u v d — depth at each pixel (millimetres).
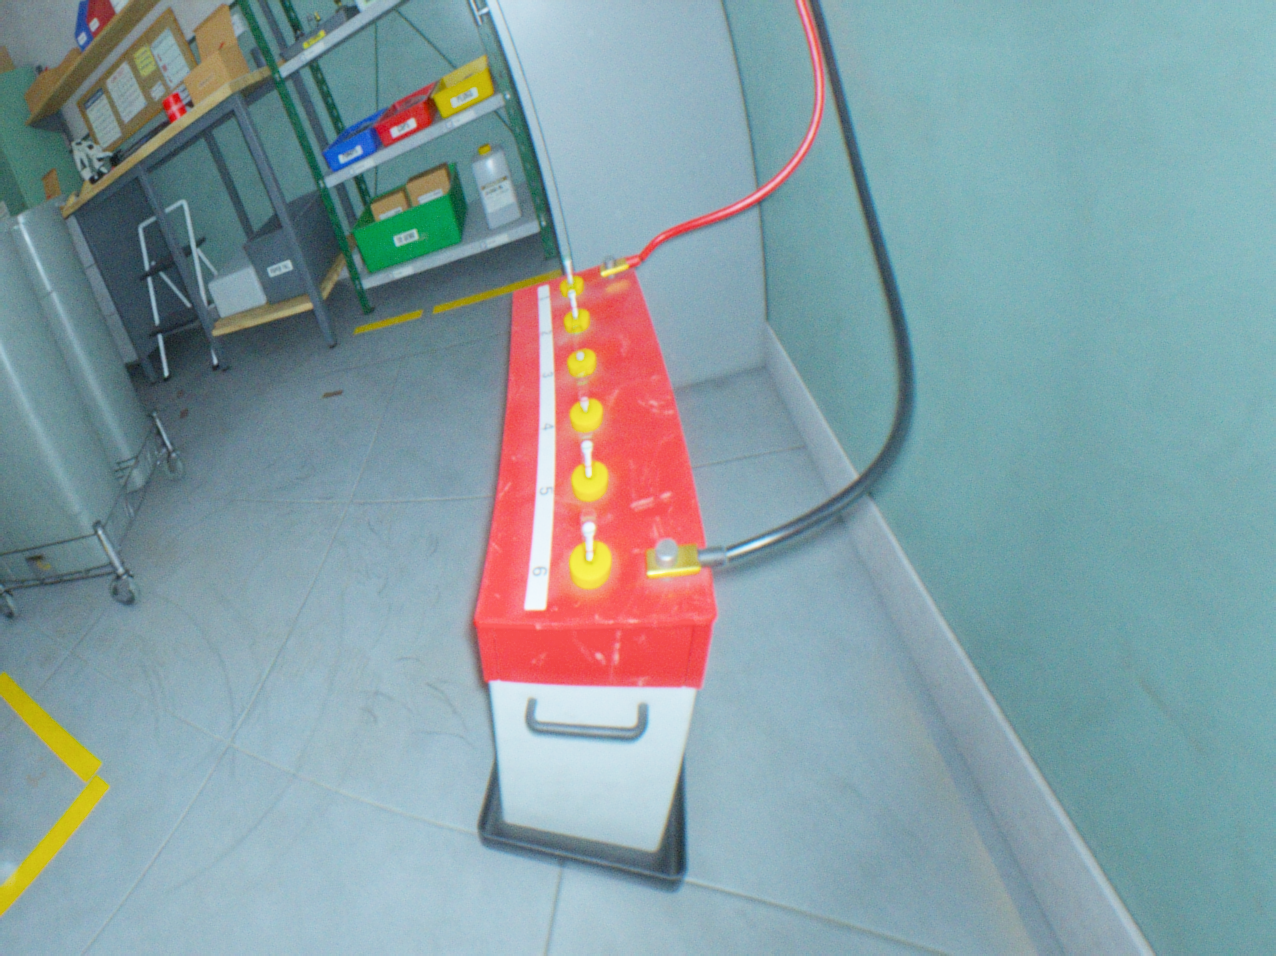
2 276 1143
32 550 1226
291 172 2223
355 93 1870
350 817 466
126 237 2626
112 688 934
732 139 405
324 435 1310
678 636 169
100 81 2817
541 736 272
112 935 456
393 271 1630
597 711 226
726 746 203
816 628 188
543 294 551
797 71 237
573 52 575
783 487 302
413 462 992
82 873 568
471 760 426
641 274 587
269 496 1232
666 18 438
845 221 202
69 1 2749
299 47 1604
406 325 1509
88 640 1116
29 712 973
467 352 1170
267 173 1649
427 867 350
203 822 574
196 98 1820
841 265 216
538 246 1306
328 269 1864
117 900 506
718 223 455
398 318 1581
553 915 221
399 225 1582
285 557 1007
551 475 342
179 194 2749
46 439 1113
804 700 165
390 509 925
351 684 651
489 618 287
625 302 414
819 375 270
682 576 183
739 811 159
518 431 414
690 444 480
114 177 2137
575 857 235
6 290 1141
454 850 347
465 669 540
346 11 1455
